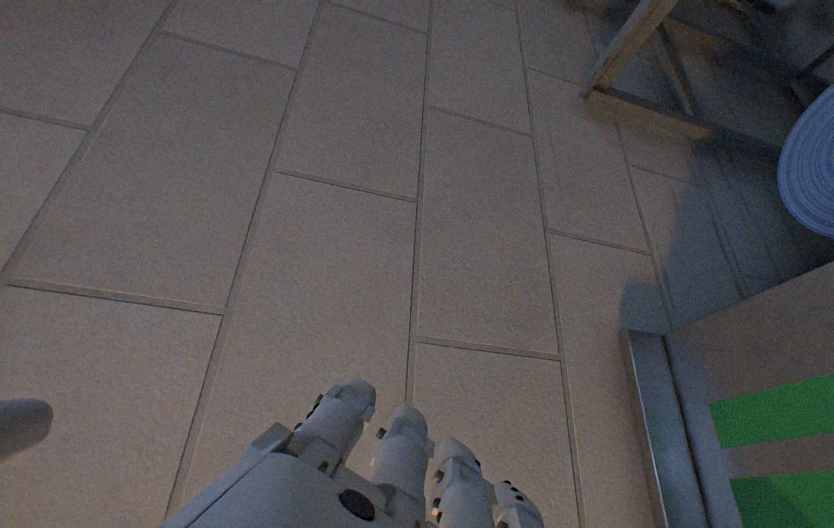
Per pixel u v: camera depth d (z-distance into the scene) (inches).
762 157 35.43
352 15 29.26
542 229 25.20
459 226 23.27
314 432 3.39
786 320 16.66
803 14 52.24
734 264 29.70
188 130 20.66
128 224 17.57
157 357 15.60
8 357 14.13
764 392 16.90
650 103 32.01
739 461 17.39
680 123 32.56
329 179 21.99
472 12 34.58
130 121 19.87
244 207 19.67
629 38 27.18
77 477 13.26
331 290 19.11
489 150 27.05
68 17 21.56
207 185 19.59
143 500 13.52
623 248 26.71
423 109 26.91
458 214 23.66
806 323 15.95
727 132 33.88
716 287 27.86
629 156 31.85
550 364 20.94
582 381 21.06
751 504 16.57
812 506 14.65
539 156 28.38
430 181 24.16
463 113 27.98
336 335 18.21
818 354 15.39
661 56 42.31
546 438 19.02
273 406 16.09
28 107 18.56
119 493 13.41
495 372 19.78
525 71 32.84
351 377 17.57
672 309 25.53
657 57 41.89
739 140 33.91
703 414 19.33
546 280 23.43
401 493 3.32
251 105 22.66
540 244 24.57
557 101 32.26
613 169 30.39
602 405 20.77
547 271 23.76
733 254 30.22
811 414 15.20
